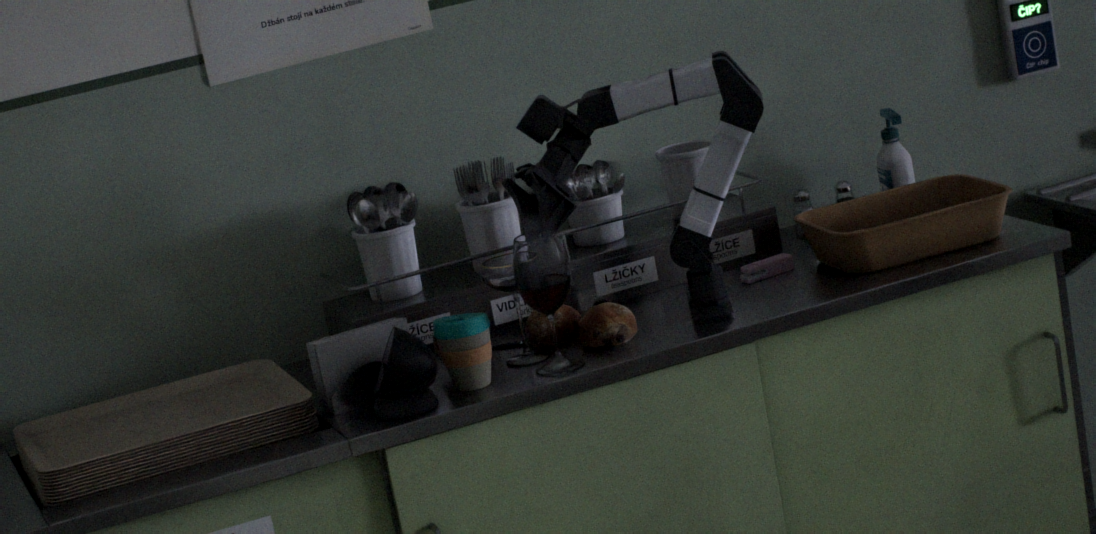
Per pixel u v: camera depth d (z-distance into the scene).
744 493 3.874
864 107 4.461
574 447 3.755
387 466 3.654
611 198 4.139
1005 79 4.560
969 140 4.552
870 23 4.438
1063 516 4.127
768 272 4.086
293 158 4.090
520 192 3.898
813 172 4.444
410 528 3.679
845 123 4.452
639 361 3.758
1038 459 4.089
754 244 4.199
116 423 3.825
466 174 4.112
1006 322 4.023
